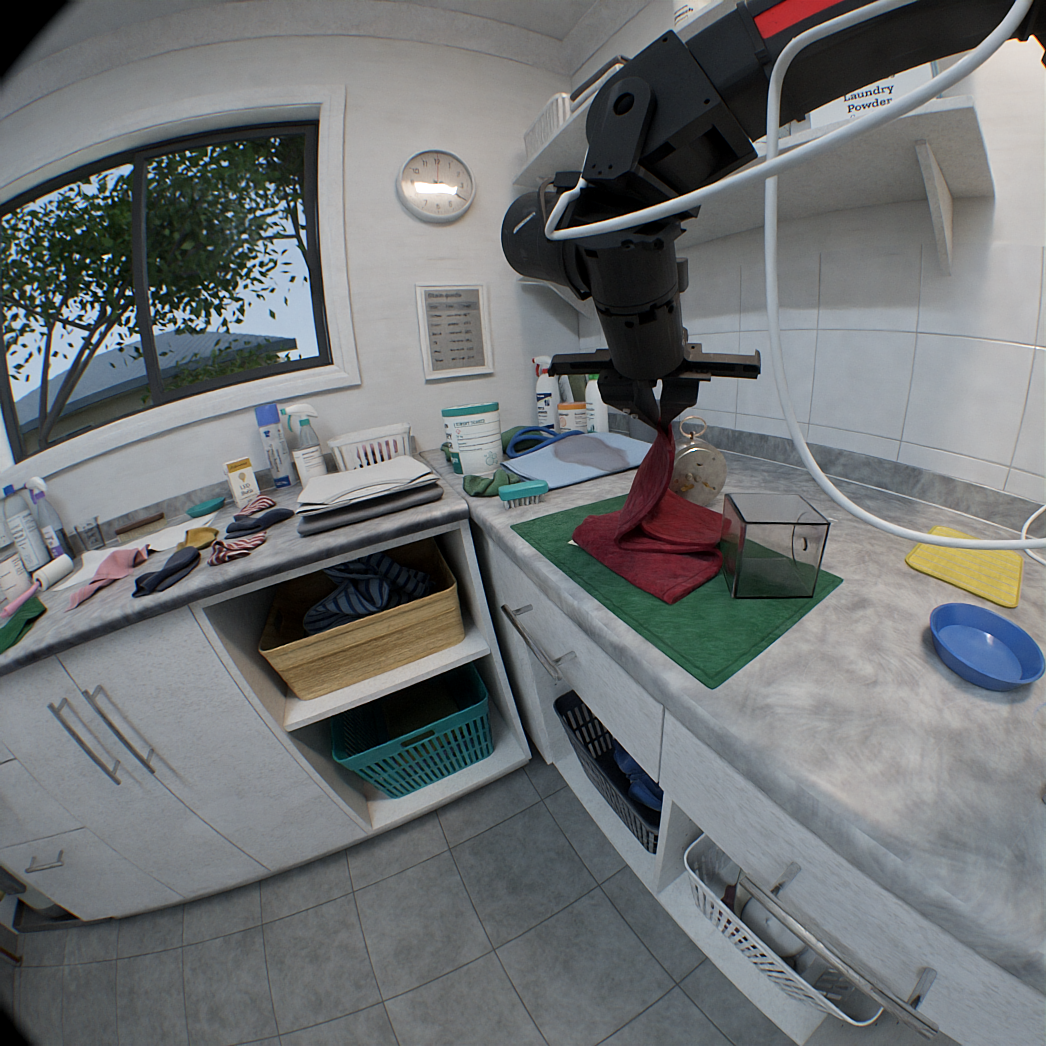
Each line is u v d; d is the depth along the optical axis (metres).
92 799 0.247
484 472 0.764
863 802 0.149
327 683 0.603
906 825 0.132
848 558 0.387
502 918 0.639
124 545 0.505
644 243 0.158
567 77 0.819
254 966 0.371
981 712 0.181
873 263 0.498
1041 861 0.089
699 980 0.512
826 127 0.289
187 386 0.653
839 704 0.210
